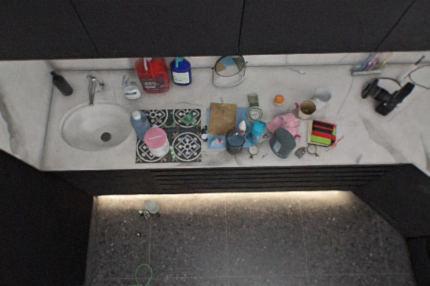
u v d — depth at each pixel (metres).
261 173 2.024
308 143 1.764
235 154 1.756
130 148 1.775
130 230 2.564
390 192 2.148
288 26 1.098
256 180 2.148
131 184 2.193
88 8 1.005
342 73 1.912
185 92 1.884
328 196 2.633
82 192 2.346
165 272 2.459
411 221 2.213
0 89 1.419
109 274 2.459
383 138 1.775
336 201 2.619
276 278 2.435
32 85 1.682
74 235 2.191
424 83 1.884
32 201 1.676
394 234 2.529
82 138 1.960
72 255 2.153
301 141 1.776
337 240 2.519
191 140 1.782
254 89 1.885
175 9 1.016
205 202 2.629
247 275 2.444
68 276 2.085
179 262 2.481
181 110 1.842
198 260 2.484
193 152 1.759
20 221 1.565
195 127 1.807
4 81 1.449
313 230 2.546
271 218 2.581
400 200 2.129
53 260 1.889
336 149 1.758
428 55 1.862
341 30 1.122
